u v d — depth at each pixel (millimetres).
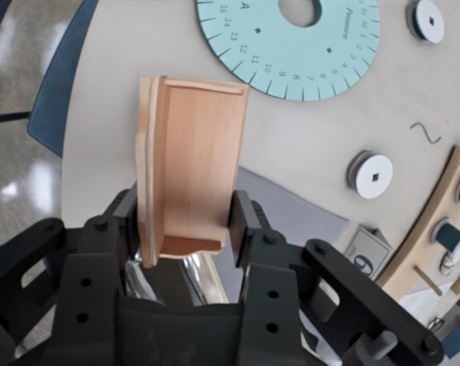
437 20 126
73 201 176
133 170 172
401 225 235
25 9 532
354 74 149
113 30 126
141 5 122
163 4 124
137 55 137
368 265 205
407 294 316
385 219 226
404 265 241
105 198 178
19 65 636
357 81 161
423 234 222
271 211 198
